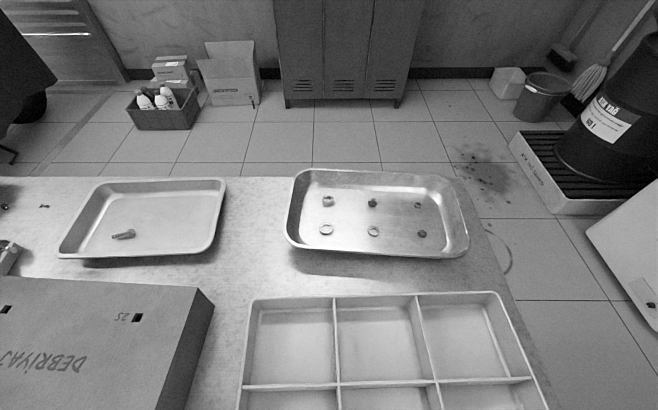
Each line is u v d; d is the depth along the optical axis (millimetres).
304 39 1757
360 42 1768
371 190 441
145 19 2115
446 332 317
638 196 1153
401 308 334
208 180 444
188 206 440
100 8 2062
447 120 2065
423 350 286
